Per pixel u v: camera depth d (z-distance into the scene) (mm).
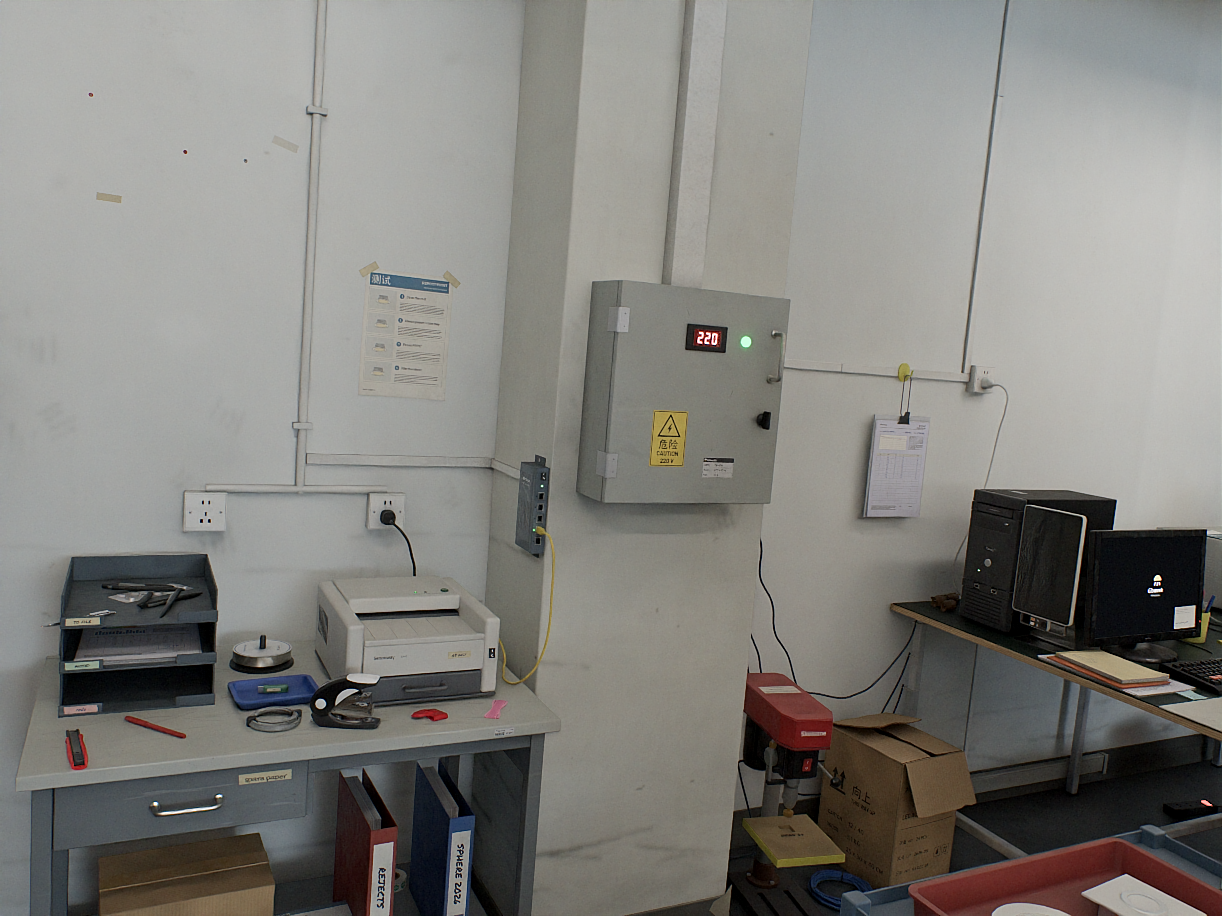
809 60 2704
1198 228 3524
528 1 2309
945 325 3054
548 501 2124
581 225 2065
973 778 3344
